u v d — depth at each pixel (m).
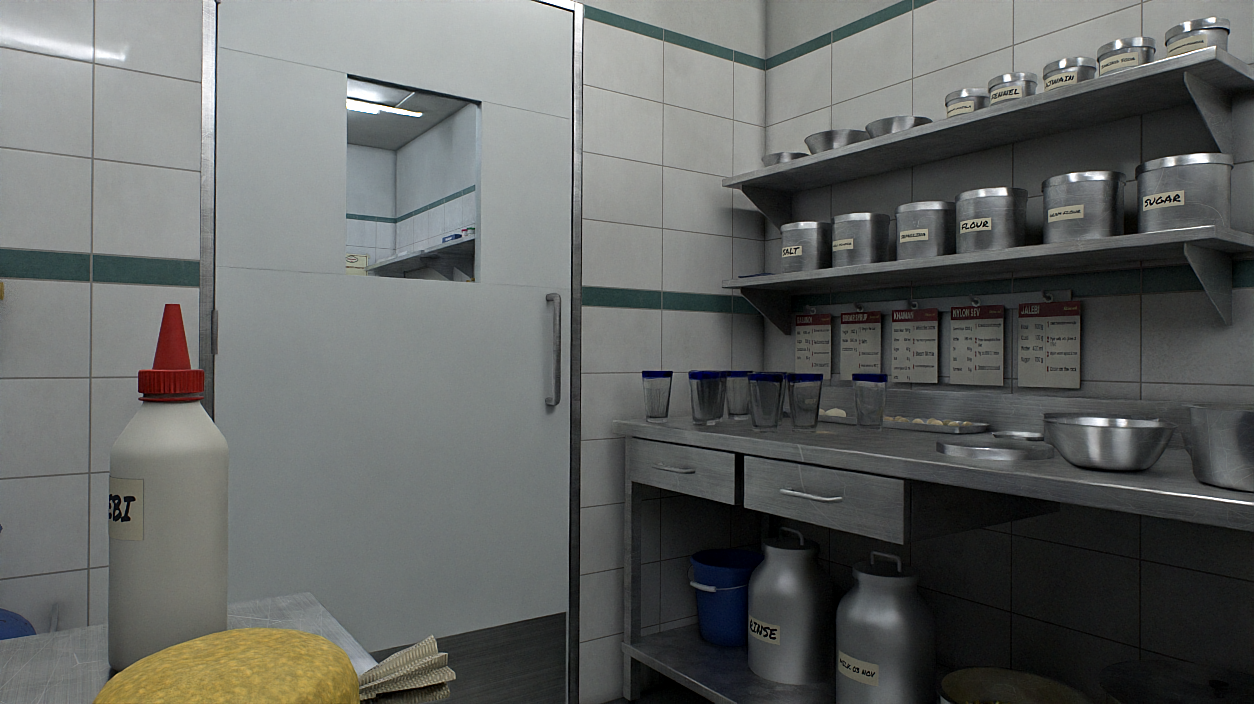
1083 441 1.335
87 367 1.642
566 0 2.305
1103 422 1.473
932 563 2.204
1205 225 1.517
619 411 2.409
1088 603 1.862
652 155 2.482
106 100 1.661
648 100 2.473
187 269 1.747
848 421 2.234
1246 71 1.524
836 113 2.500
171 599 0.520
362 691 0.455
